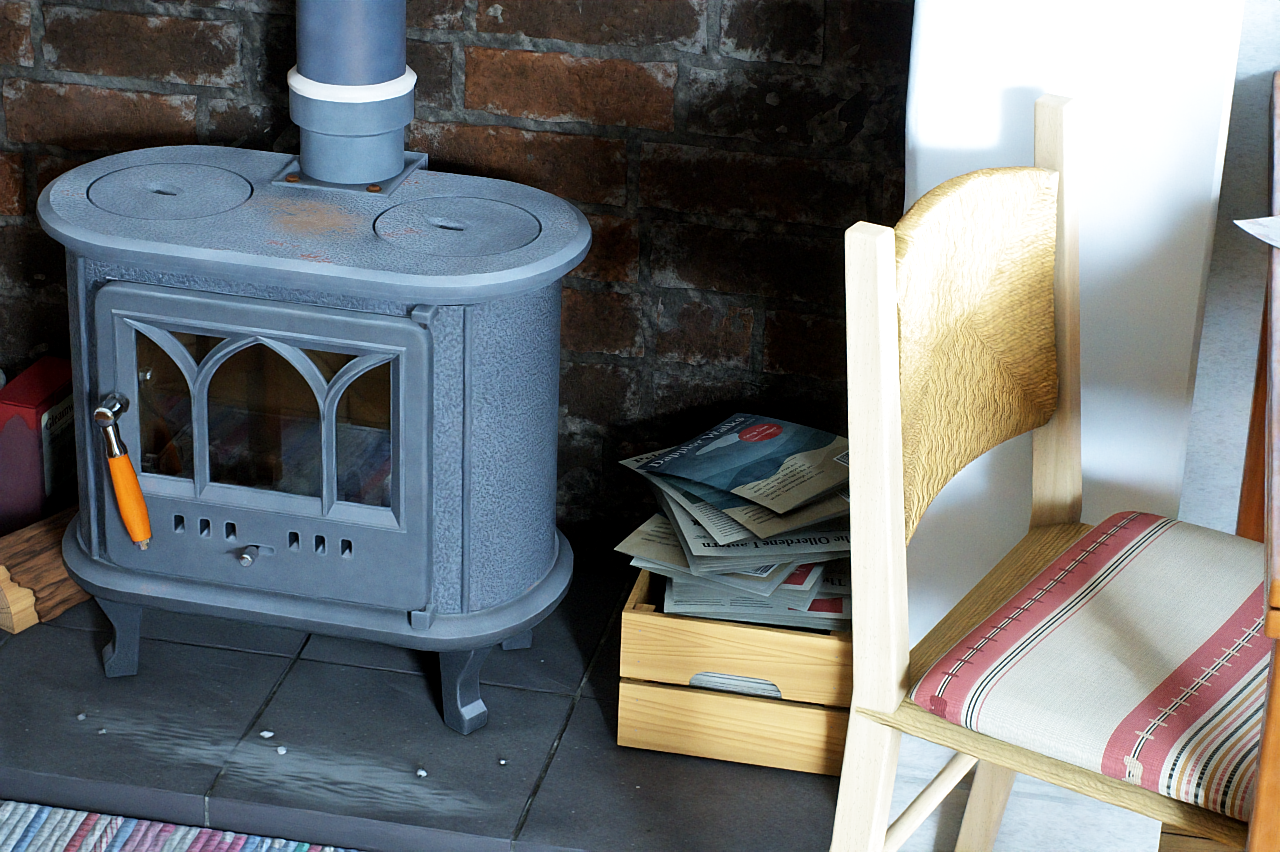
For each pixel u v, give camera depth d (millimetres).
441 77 3024
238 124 3097
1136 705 2115
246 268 2697
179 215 2791
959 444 2304
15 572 3065
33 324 3250
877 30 2909
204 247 2717
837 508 2813
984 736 2163
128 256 2722
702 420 3128
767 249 3030
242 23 3049
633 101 2992
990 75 2433
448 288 2664
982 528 2609
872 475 2127
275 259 2699
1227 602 2268
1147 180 2443
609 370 3127
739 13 2928
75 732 2884
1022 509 2593
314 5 2809
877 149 2962
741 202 3013
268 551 2817
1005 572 2397
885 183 2972
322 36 2818
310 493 2835
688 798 2810
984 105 2445
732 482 2845
